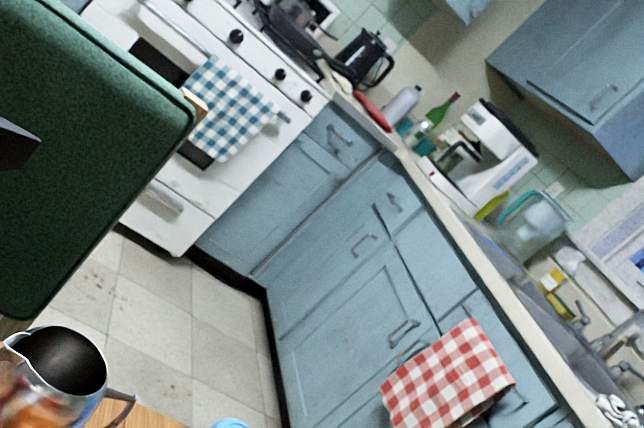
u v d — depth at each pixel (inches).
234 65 75.18
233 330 89.31
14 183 26.12
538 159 102.57
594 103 82.52
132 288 78.59
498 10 105.69
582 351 69.88
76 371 16.83
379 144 88.64
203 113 27.71
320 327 80.62
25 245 27.40
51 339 16.39
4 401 13.99
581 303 80.25
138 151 27.23
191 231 86.19
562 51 93.44
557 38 97.52
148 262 85.99
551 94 89.63
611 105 79.74
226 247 92.37
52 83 24.64
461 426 53.92
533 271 89.08
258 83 76.88
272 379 87.23
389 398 60.75
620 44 85.33
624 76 81.26
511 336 57.32
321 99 79.99
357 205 92.13
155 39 71.94
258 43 74.82
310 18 88.38
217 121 75.57
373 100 109.17
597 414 46.27
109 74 25.34
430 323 65.76
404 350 64.14
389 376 65.77
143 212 83.32
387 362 67.21
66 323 65.12
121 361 67.03
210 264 96.99
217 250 91.99
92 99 25.48
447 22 105.14
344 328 76.75
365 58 96.35
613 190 87.62
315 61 84.64
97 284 73.84
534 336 54.27
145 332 73.87
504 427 52.28
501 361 54.06
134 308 75.78
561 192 94.55
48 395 14.06
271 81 77.56
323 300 84.08
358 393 67.80
